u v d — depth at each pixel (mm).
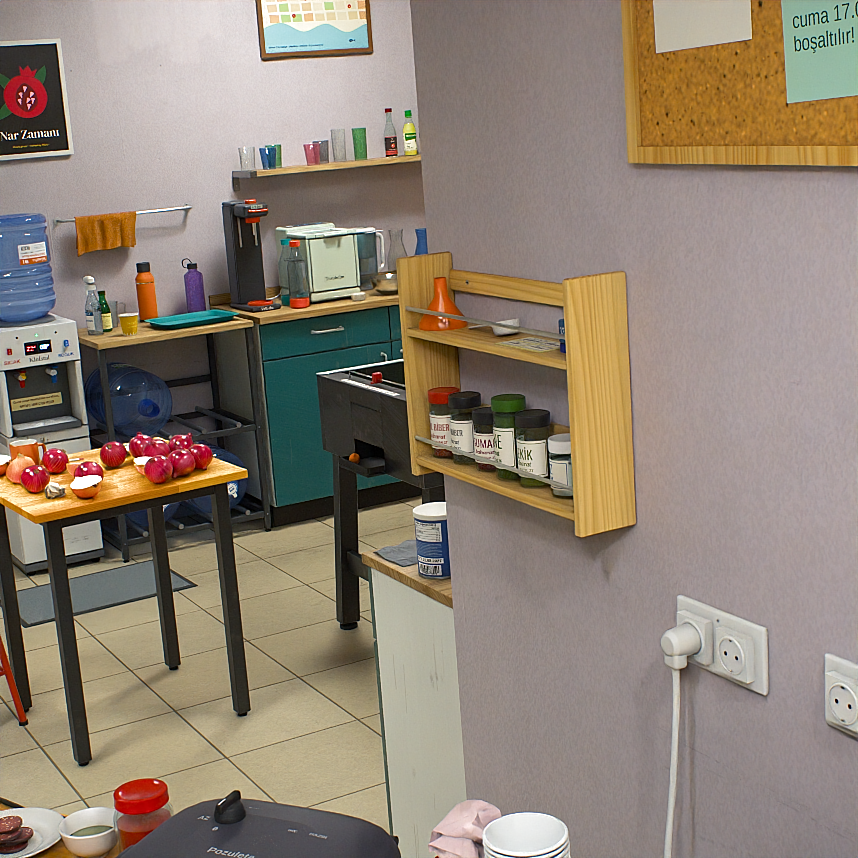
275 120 6507
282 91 6502
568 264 1922
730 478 1713
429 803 2763
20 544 5840
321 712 4367
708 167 1655
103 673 4794
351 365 6280
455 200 2141
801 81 1495
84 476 4059
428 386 2186
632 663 1949
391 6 6695
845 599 1580
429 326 2109
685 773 1887
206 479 4145
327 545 5992
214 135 6381
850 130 1450
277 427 6156
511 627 2208
